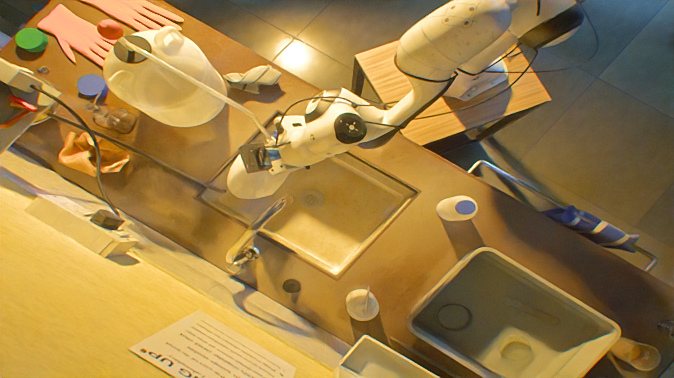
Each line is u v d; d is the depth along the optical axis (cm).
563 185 224.5
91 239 91.8
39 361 49.6
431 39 79.0
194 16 232.0
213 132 137.7
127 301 77.6
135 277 90.8
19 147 137.4
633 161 225.4
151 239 123.2
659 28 231.1
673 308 133.1
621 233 134.7
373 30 231.2
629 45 230.3
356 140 90.9
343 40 230.8
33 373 47.2
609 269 134.0
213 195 151.7
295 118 102.7
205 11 232.2
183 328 78.9
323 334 127.3
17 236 78.3
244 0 232.7
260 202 161.1
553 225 135.1
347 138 89.8
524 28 80.2
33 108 95.5
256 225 100.2
